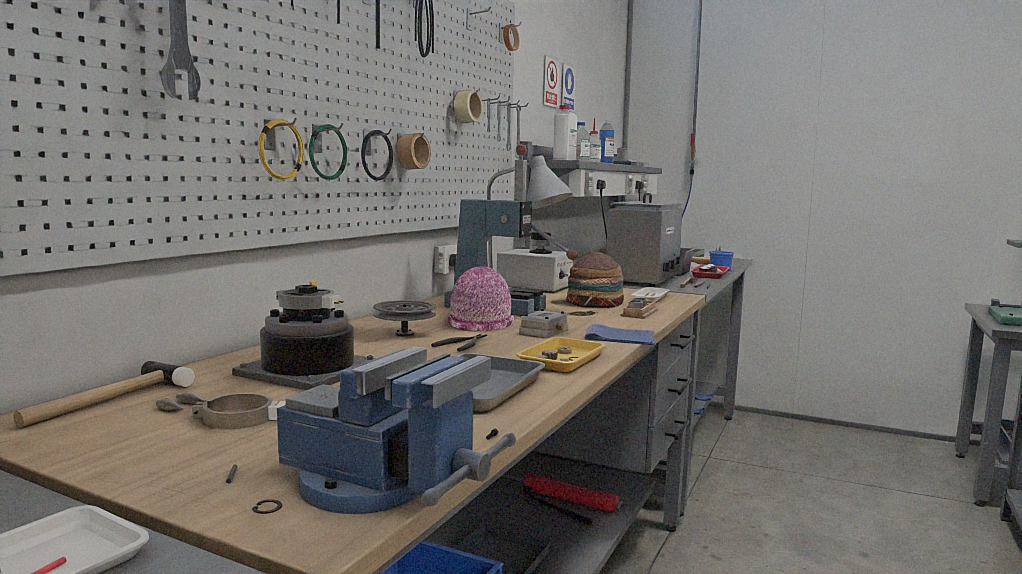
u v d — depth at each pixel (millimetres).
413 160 1872
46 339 1116
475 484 908
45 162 1067
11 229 1029
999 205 3129
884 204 3343
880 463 3071
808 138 3455
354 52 1720
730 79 3582
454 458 770
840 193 3423
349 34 1697
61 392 1145
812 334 3566
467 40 2210
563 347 1529
